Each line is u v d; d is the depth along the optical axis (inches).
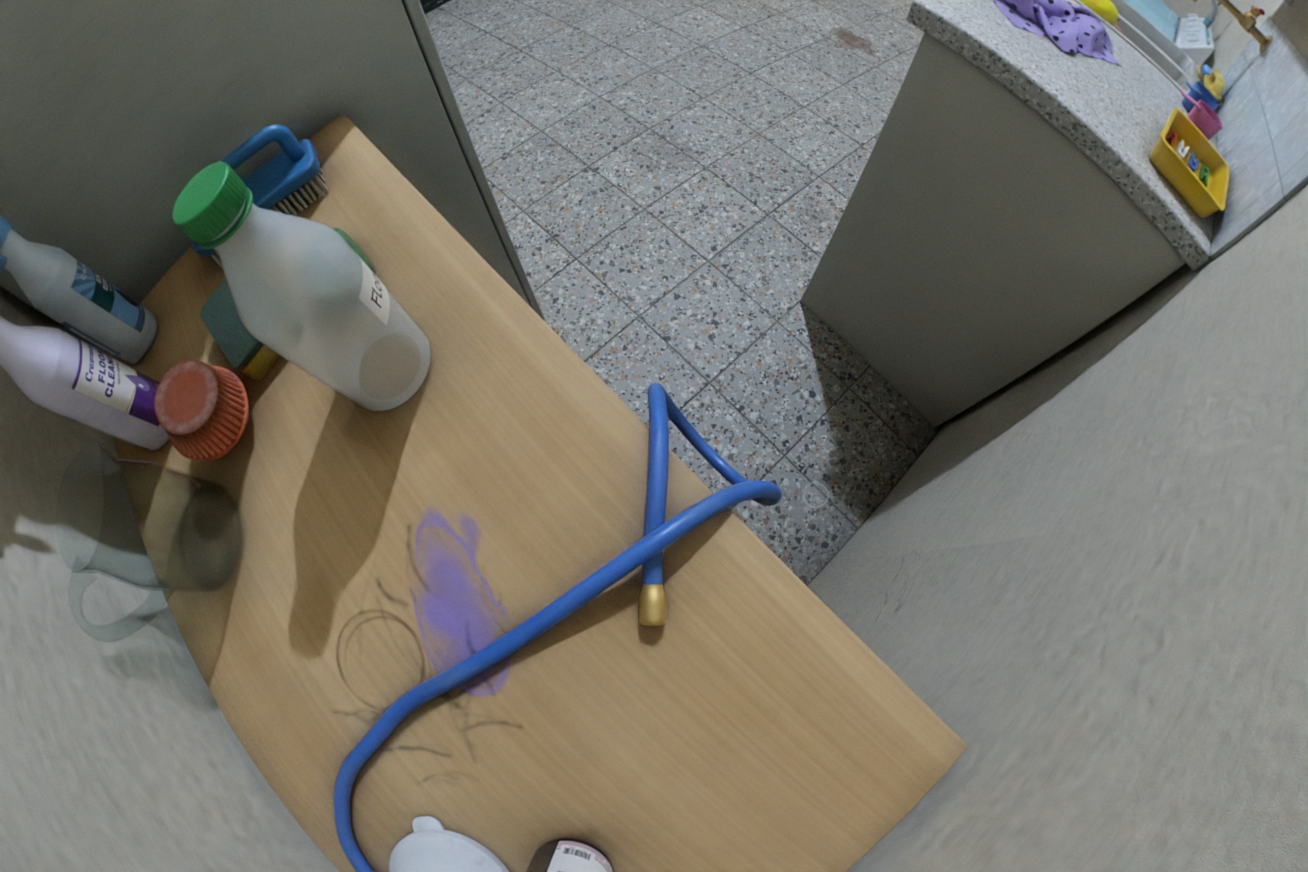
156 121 10.58
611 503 12.30
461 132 23.43
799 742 10.61
